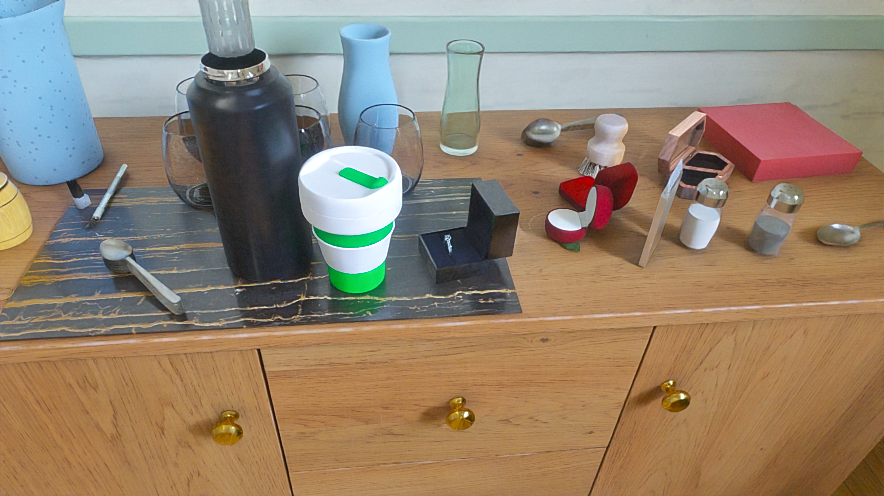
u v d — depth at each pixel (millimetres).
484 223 663
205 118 508
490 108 996
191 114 521
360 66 749
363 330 586
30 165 734
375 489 803
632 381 716
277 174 553
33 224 695
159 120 904
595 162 798
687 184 797
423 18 875
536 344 646
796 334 684
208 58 527
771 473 897
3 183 634
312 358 622
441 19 877
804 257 695
